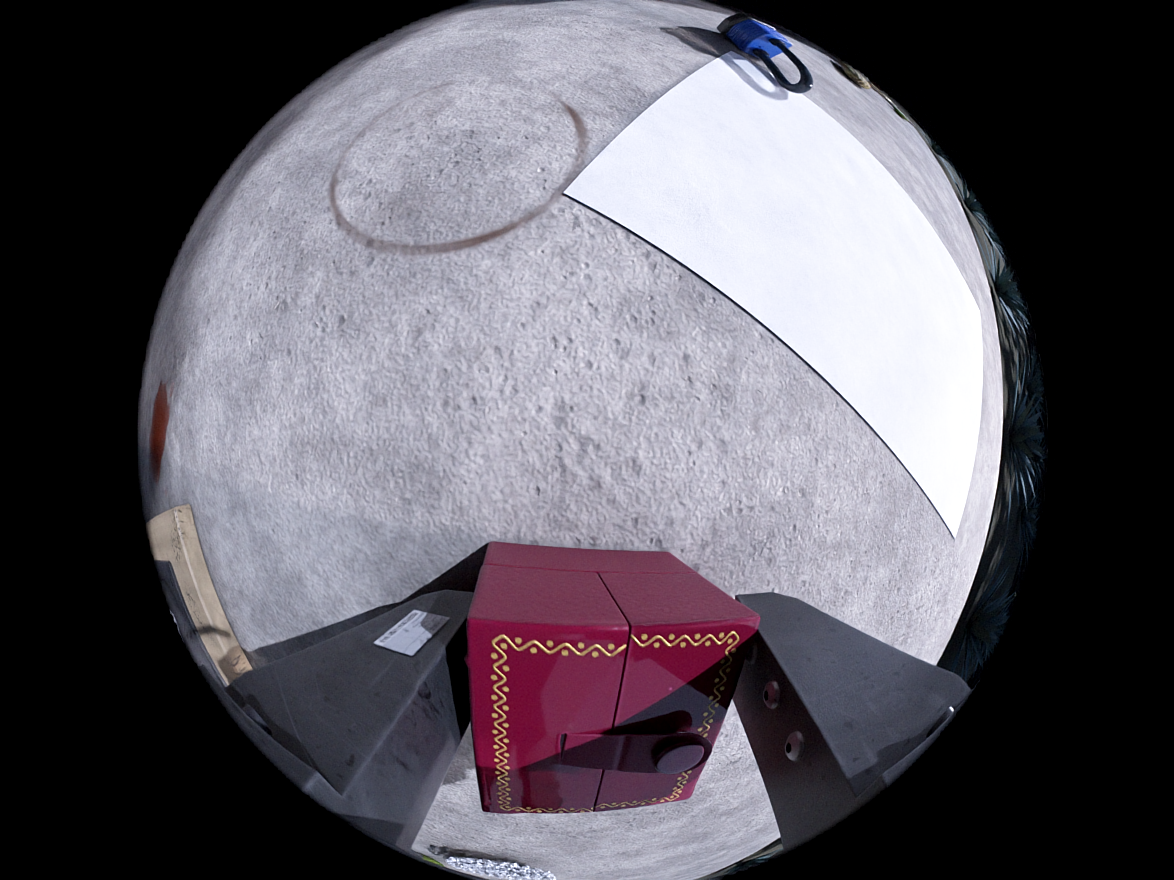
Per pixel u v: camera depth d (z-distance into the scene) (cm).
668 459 12.1
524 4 10.4
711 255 12.3
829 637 6.1
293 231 9.5
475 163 10.8
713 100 12.5
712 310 12.4
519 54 10.8
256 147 7.6
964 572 17.2
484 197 10.9
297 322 9.8
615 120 11.7
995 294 187.0
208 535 8.8
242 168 7.7
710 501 12.4
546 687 6.1
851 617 14.0
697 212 12.2
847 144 14.5
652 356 12.0
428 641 6.5
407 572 10.6
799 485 13.1
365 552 10.4
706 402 12.3
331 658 5.1
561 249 11.4
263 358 9.5
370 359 10.4
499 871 8.4
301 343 9.8
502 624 6.0
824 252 13.4
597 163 11.5
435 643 6.5
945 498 15.6
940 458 15.3
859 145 14.8
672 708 6.6
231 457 9.2
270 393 9.6
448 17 9.3
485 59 10.5
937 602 16.2
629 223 11.7
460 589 10.9
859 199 14.2
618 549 11.8
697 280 12.3
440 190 10.6
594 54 11.5
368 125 9.7
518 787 6.0
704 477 12.3
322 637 9.9
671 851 12.9
